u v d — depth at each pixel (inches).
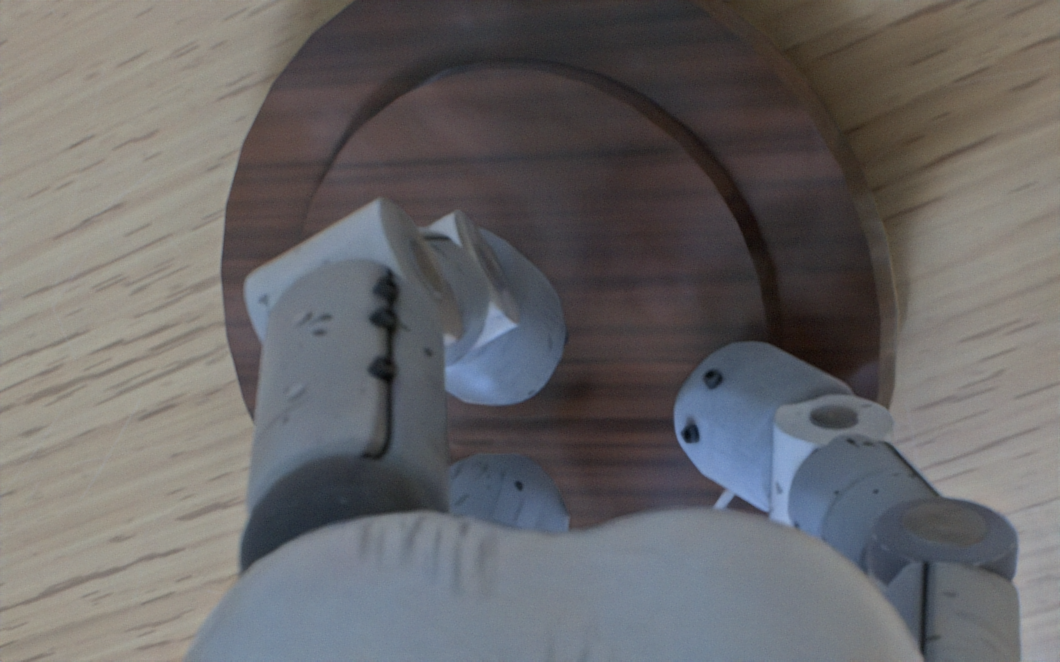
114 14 13.55
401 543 6.84
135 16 13.50
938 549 9.62
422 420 7.90
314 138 12.59
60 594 15.48
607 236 12.00
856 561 10.05
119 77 13.71
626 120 11.71
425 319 8.59
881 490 10.18
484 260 10.25
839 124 12.24
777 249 11.88
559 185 11.98
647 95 11.80
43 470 15.11
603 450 12.52
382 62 12.26
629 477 12.53
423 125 12.13
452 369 10.57
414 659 6.47
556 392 12.48
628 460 12.49
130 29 13.55
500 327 10.27
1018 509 12.76
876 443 10.65
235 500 14.65
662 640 6.61
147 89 13.67
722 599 6.71
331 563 6.81
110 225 14.15
